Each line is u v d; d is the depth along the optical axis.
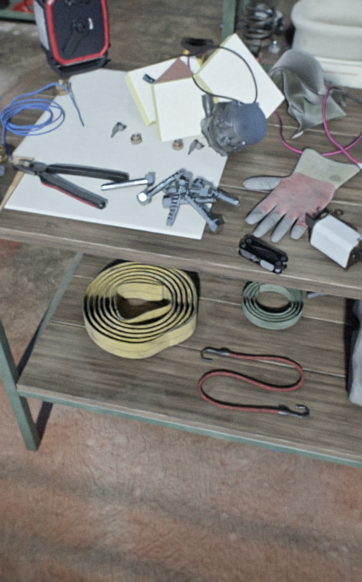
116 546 1.395
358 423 1.282
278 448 1.276
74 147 1.114
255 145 1.121
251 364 1.388
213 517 1.443
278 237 0.926
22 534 1.413
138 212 0.983
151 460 1.545
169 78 1.116
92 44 1.253
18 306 1.911
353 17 2.441
